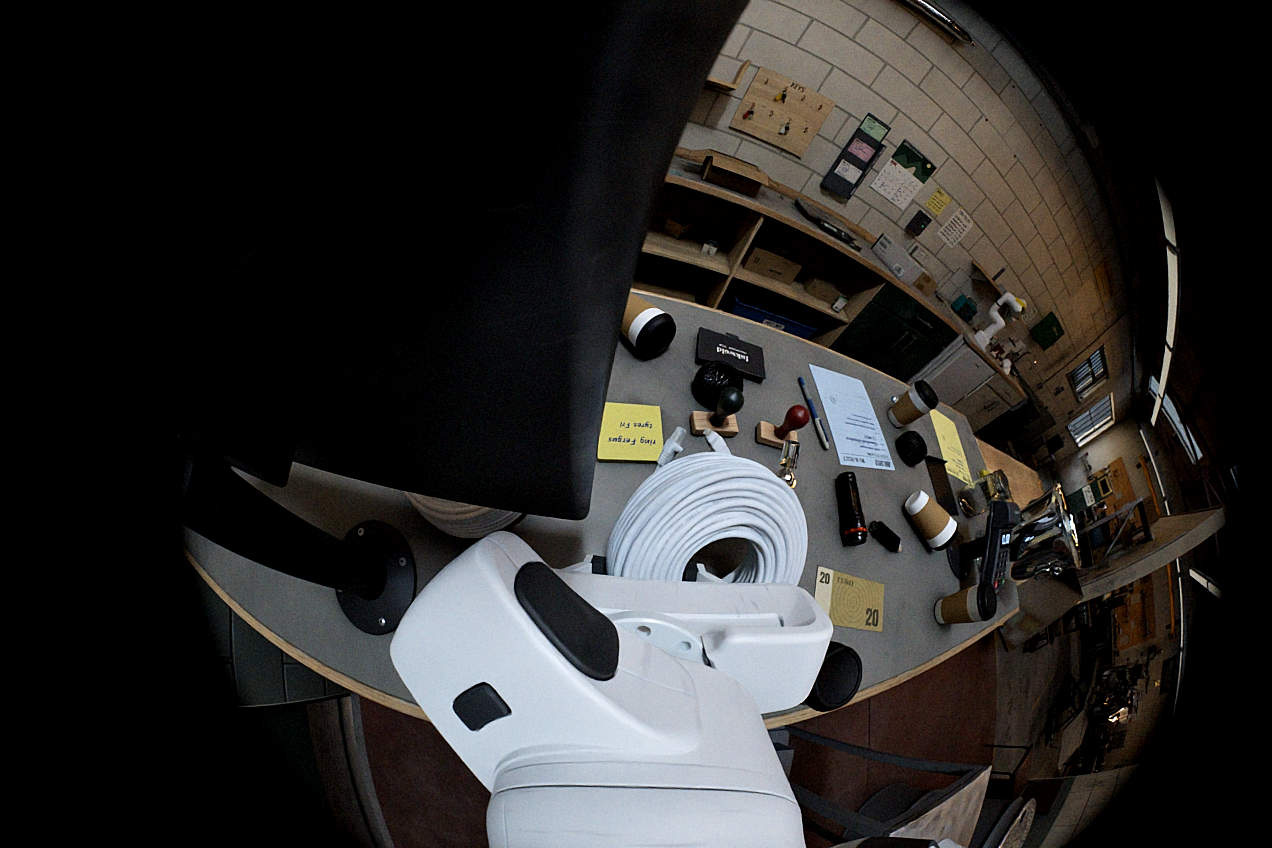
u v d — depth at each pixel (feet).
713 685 0.263
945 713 4.307
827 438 1.589
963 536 1.831
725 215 5.244
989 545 1.425
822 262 6.139
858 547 1.415
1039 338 6.424
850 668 0.761
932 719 4.161
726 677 0.290
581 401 0.189
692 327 1.674
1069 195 2.335
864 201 4.693
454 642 0.170
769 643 0.407
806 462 1.525
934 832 0.641
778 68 2.442
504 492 0.441
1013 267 5.014
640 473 1.194
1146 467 7.048
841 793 3.067
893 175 3.990
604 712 0.167
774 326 6.126
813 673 0.437
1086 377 7.944
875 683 1.117
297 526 0.294
